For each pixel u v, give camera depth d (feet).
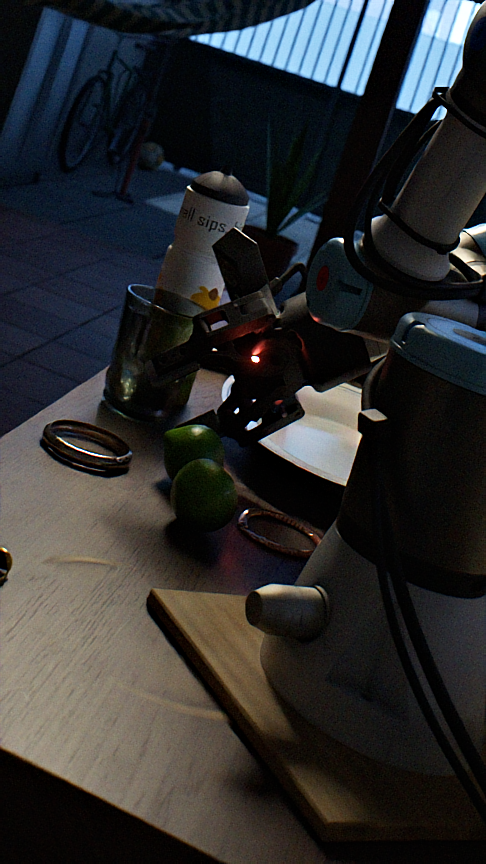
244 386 3.197
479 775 2.049
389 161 2.706
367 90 18.739
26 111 21.461
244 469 3.433
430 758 2.156
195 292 3.769
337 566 2.280
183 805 1.898
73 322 14.329
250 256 3.276
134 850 1.828
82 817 1.847
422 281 2.804
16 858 1.992
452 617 2.213
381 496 2.202
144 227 22.481
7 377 11.644
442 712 2.073
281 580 2.795
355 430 4.121
